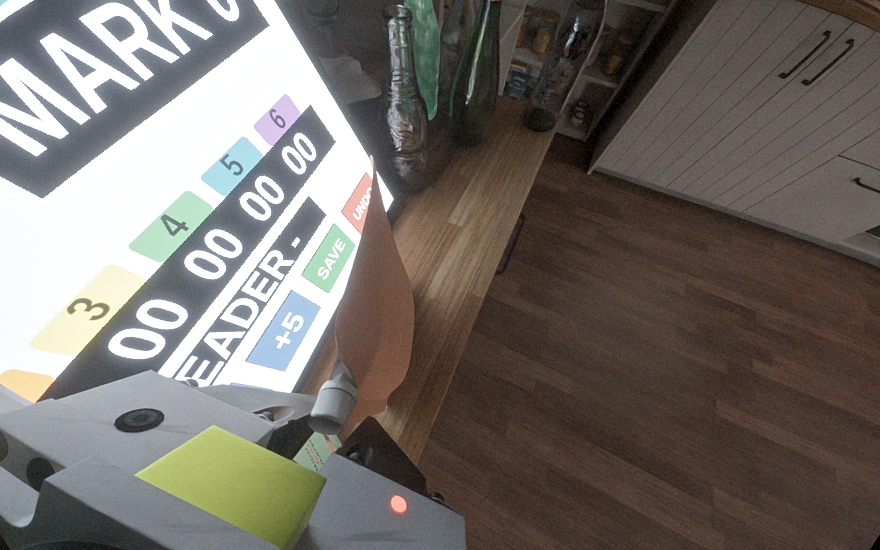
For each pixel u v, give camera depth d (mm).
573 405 1115
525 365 1174
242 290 200
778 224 1526
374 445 103
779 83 1107
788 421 1144
